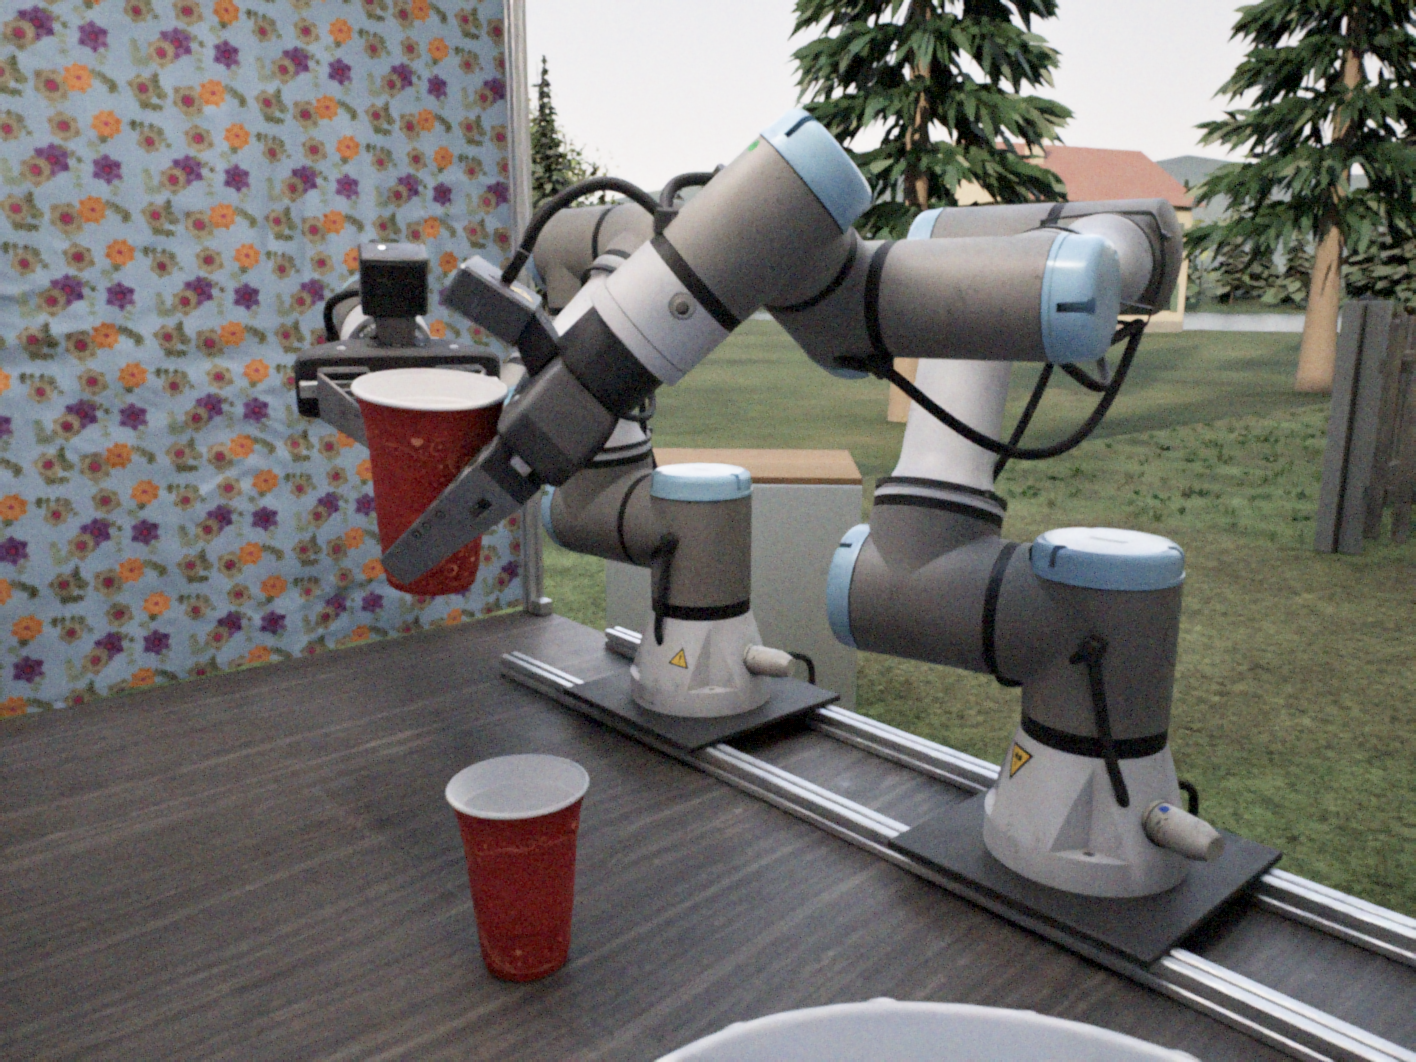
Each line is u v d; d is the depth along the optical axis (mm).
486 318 532
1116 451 9416
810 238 522
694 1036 565
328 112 1108
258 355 1093
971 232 740
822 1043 365
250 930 660
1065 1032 357
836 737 949
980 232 737
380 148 1147
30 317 963
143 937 652
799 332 589
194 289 1053
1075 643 647
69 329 989
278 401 1113
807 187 508
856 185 513
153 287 1025
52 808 818
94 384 1010
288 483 1133
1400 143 14694
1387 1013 585
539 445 512
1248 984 576
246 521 1119
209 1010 585
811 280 544
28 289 960
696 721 921
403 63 1153
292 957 633
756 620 3264
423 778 871
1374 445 5506
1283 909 675
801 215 513
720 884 713
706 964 627
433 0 1167
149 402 1039
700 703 928
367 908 684
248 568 1129
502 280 546
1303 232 14997
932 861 693
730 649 937
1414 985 609
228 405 1090
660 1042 561
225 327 1075
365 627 1228
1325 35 14977
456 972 619
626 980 612
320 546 1171
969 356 561
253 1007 588
